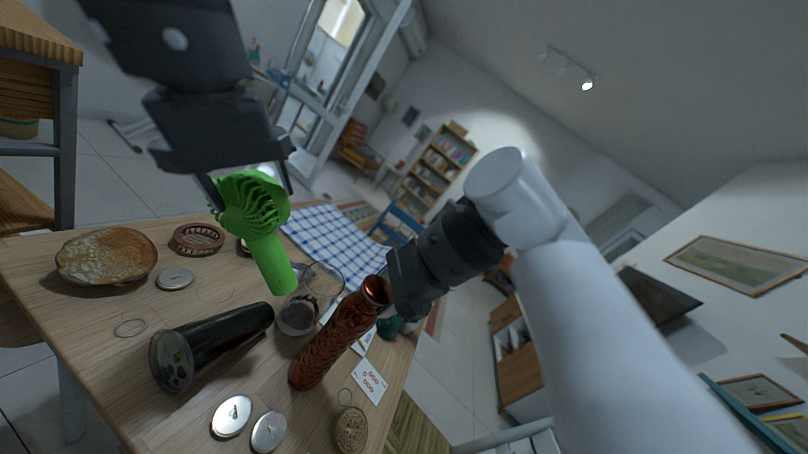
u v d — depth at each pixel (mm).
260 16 1788
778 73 1217
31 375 635
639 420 87
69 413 506
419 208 4329
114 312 333
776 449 863
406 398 812
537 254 156
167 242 457
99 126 1446
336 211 972
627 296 126
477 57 3292
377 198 3794
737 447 79
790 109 1317
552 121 3348
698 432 81
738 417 983
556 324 127
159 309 367
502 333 2255
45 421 596
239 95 190
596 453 92
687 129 1914
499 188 180
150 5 127
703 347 1242
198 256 473
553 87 2676
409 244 303
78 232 381
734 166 1915
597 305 120
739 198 1658
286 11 1904
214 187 240
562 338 122
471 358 1942
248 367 379
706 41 1309
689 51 1410
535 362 1604
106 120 1498
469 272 236
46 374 651
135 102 1571
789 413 900
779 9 1027
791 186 1447
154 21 131
